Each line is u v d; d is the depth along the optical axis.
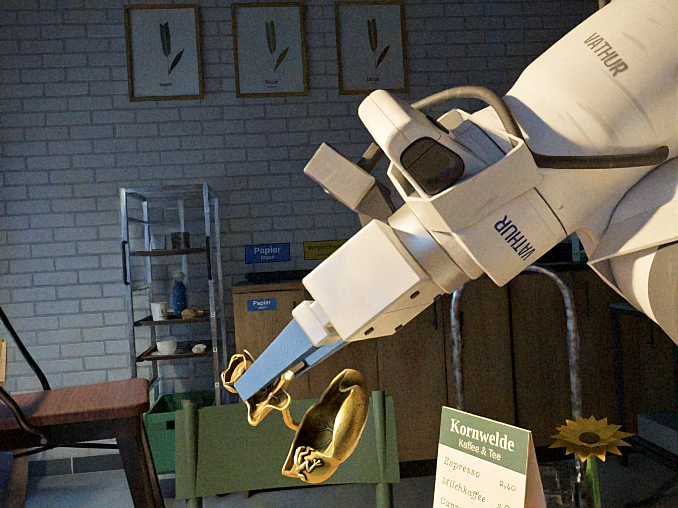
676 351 2.322
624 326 2.824
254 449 1.038
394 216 0.347
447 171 0.296
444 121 0.363
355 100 3.229
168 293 3.122
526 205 0.302
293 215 3.191
